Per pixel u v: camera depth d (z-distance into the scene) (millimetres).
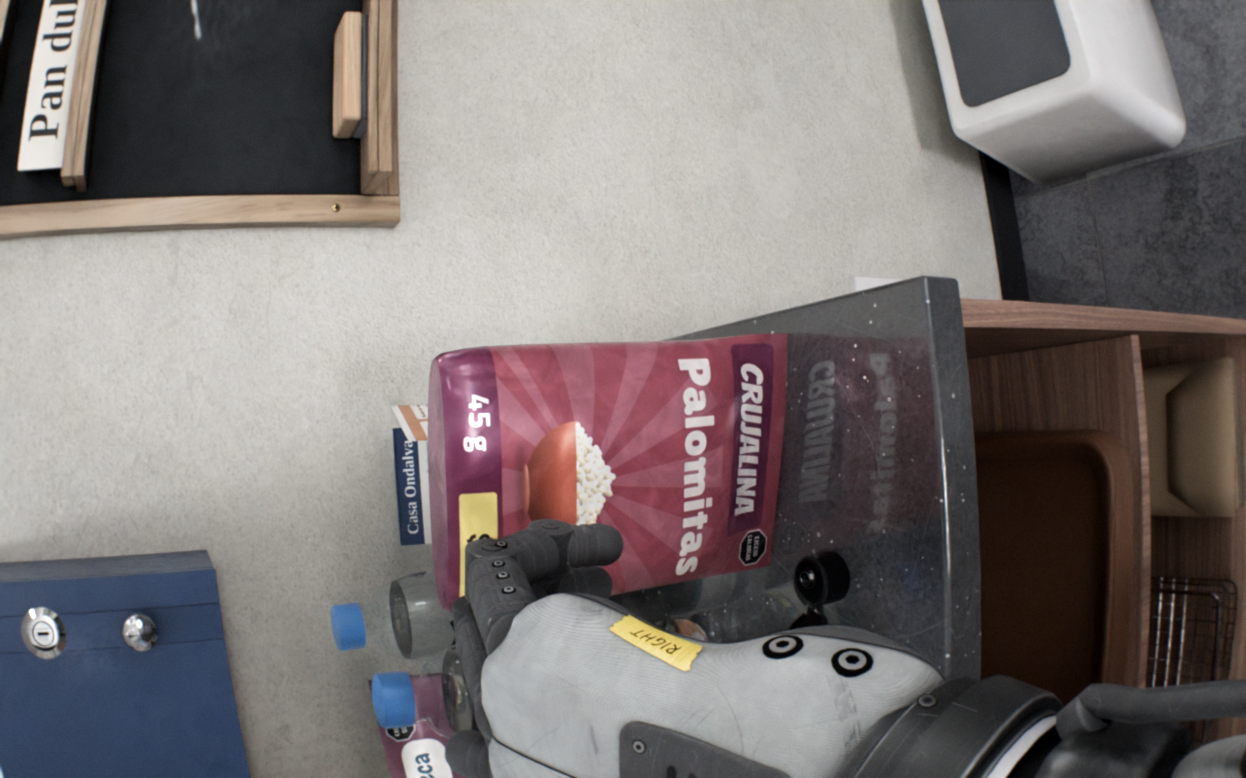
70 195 600
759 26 1002
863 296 420
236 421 676
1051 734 136
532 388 390
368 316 741
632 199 885
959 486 385
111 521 614
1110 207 1071
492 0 823
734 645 171
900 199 1098
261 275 695
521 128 829
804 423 465
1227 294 907
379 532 730
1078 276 1137
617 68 891
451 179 789
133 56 630
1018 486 704
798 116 1017
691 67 941
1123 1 899
